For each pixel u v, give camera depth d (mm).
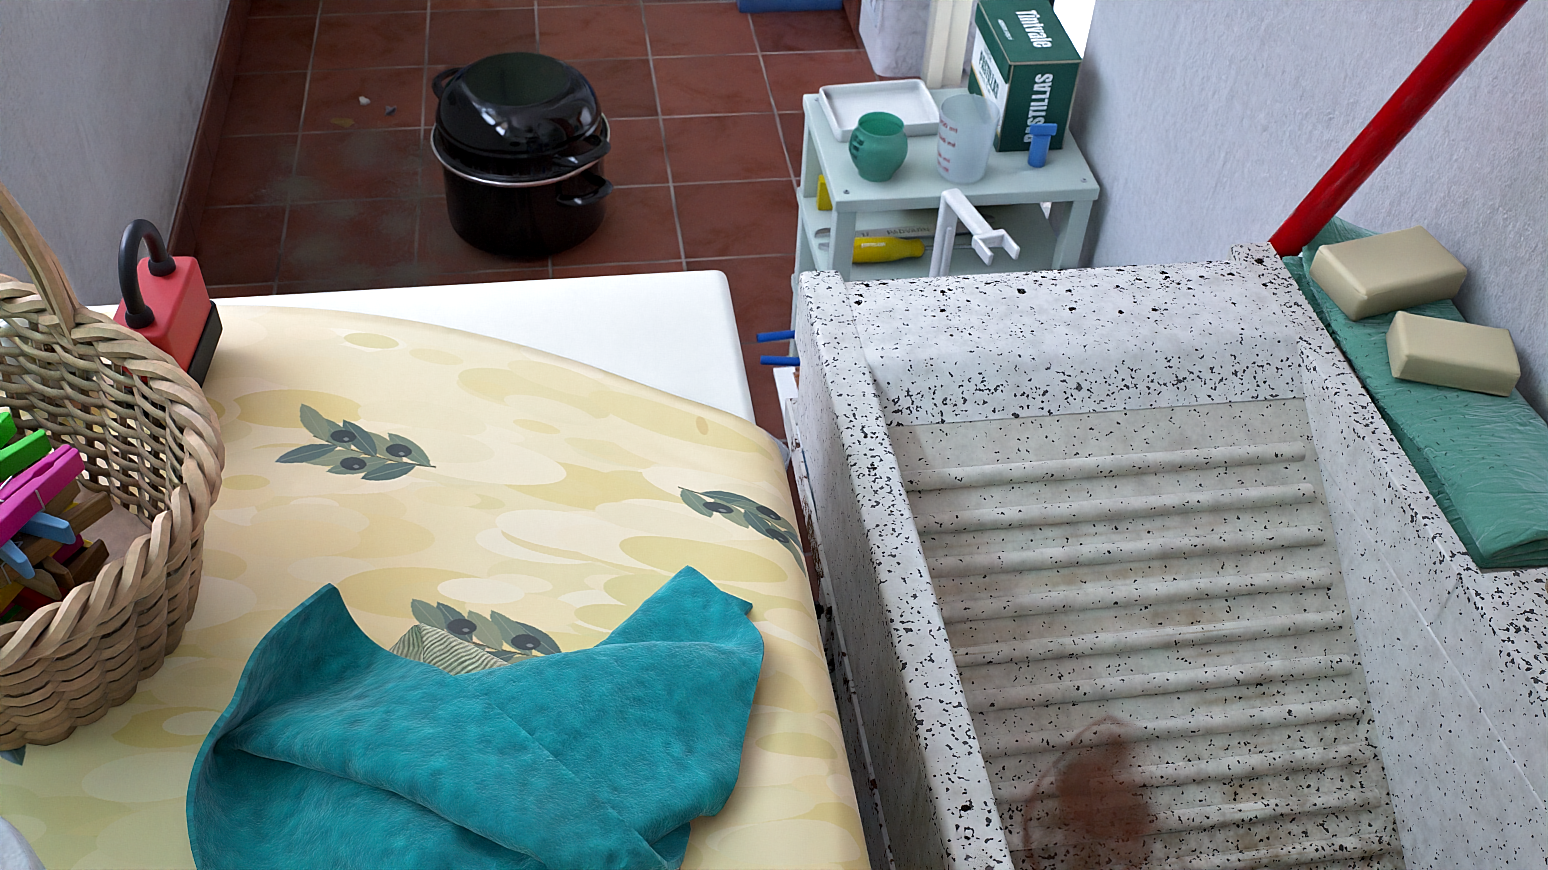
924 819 666
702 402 720
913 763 681
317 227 2200
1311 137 1107
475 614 618
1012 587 838
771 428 1928
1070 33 2358
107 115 1812
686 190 2311
